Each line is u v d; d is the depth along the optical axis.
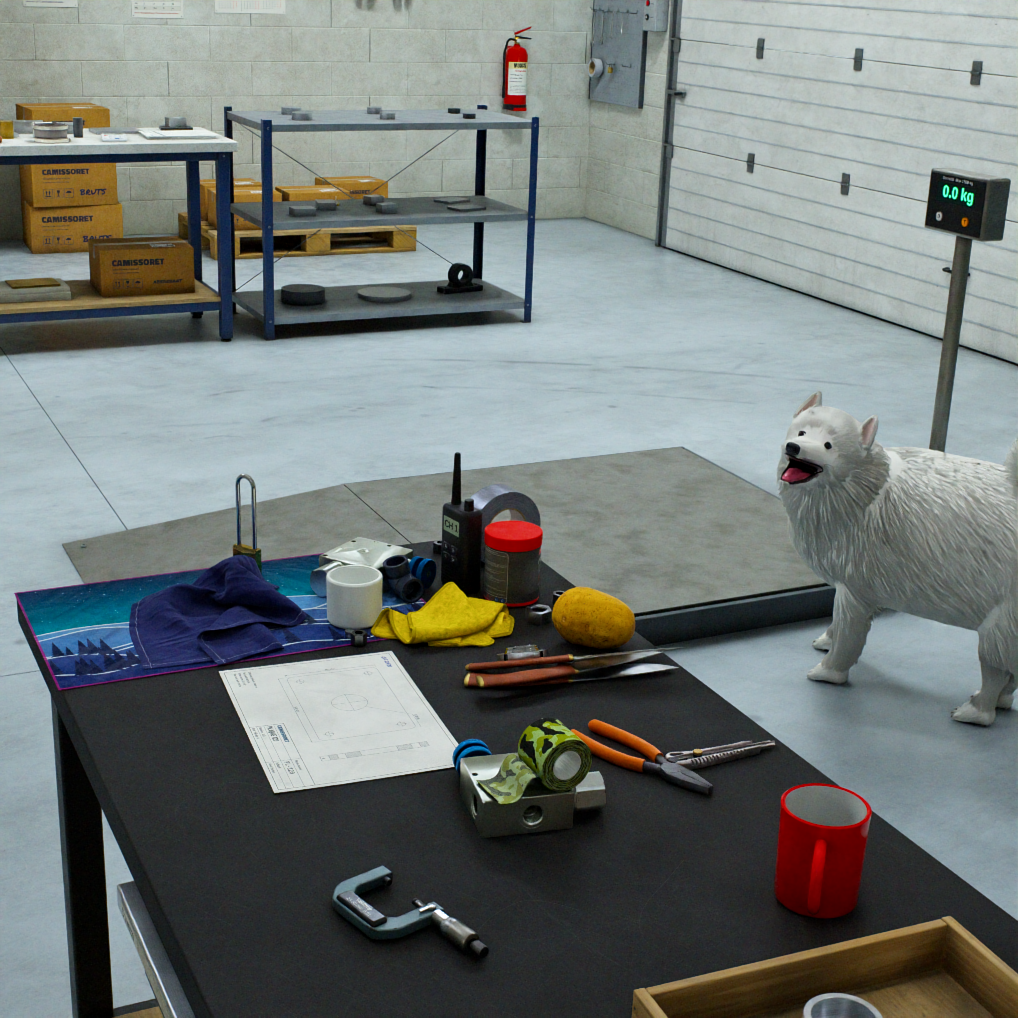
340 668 1.857
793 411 6.123
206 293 6.864
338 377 6.368
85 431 5.538
